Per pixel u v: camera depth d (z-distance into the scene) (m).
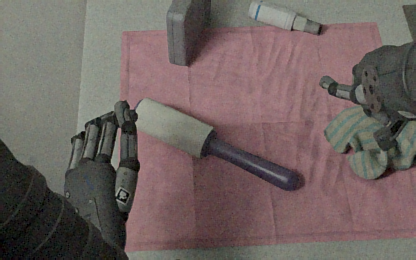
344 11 1.258
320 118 1.112
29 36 1.436
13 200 0.607
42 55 1.472
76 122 1.613
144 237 0.988
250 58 1.191
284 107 1.127
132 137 0.864
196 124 1.046
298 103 1.131
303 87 1.152
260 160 1.029
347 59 1.188
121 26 1.241
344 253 0.972
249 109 1.125
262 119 1.111
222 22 1.245
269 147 1.079
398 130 0.817
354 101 0.967
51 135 1.638
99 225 0.813
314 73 1.170
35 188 0.624
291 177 1.014
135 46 1.211
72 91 1.546
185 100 1.137
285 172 1.017
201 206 1.018
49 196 0.637
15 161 0.622
